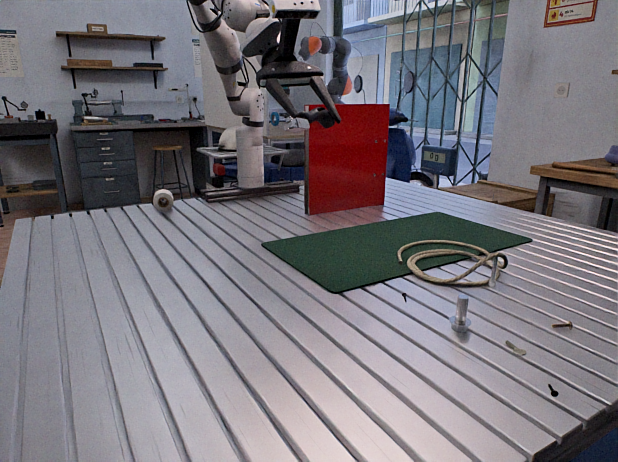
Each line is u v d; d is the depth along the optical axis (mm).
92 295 781
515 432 460
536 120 2721
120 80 4577
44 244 1046
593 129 2429
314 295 780
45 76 4257
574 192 2576
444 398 513
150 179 4997
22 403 521
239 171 1509
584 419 481
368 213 1332
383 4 15032
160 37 4412
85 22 4290
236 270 890
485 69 3097
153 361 585
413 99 3783
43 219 1259
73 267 906
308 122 706
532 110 2735
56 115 4390
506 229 1162
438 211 1347
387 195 1558
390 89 15296
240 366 574
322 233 1115
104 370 585
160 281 837
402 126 14734
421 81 13936
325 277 845
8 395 516
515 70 2796
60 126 4433
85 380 545
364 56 16329
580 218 2567
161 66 4525
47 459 425
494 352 604
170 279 876
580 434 476
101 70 4469
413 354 600
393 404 503
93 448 439
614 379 545
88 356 595
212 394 521
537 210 2097
